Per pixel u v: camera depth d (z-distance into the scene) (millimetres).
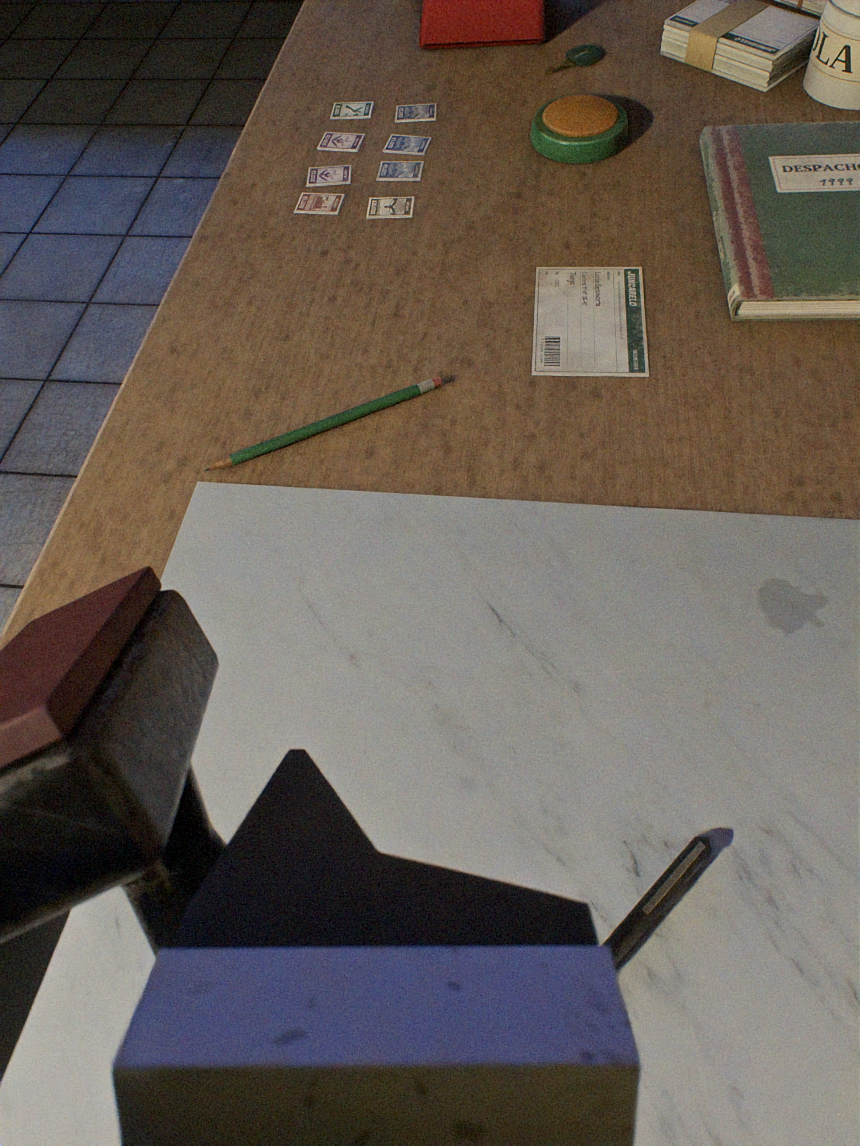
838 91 699
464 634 442
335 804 105
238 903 77
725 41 732
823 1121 313
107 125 2609
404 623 448
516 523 481
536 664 429
